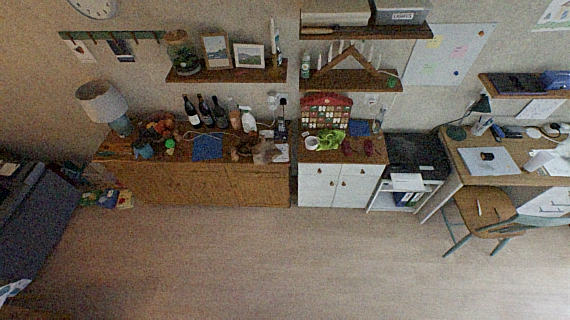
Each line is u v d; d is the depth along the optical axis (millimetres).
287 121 1950
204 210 2404
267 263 2105
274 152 1757
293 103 1849
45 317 1699
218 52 1436
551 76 1434
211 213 2383
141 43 1522
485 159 1701
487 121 1816
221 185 2034
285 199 2171
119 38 1487
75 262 2161
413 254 2108
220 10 1348
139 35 1467
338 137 1835
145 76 1715
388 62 1549
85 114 2043
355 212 2342
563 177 1643
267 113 1942
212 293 1987
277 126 1922
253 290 1990
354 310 1889
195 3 1325
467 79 1620
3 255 1839
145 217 2382
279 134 1846
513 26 1346
